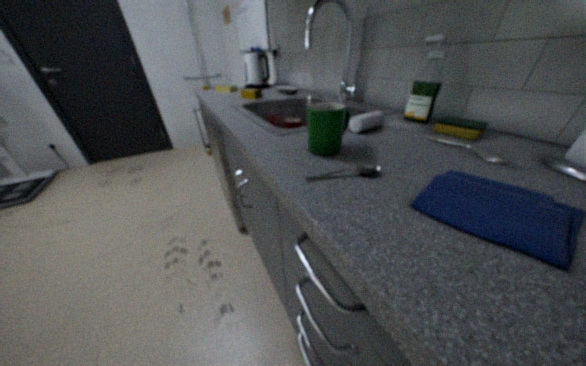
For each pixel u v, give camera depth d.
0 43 1.863
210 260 1.299
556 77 0.428
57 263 1.315
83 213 1.746
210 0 2.397
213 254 1.339
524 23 0.446
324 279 0.396
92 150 2.532
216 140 1.096
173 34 2.384
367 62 0.823
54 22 1.951
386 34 0.722
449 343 0.150
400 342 0.177
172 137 2.880
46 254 1.380
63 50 2.056
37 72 2.038
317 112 0.389
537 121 0.469
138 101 2.520
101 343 0.932
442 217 0.257
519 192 0.298
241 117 0.742
